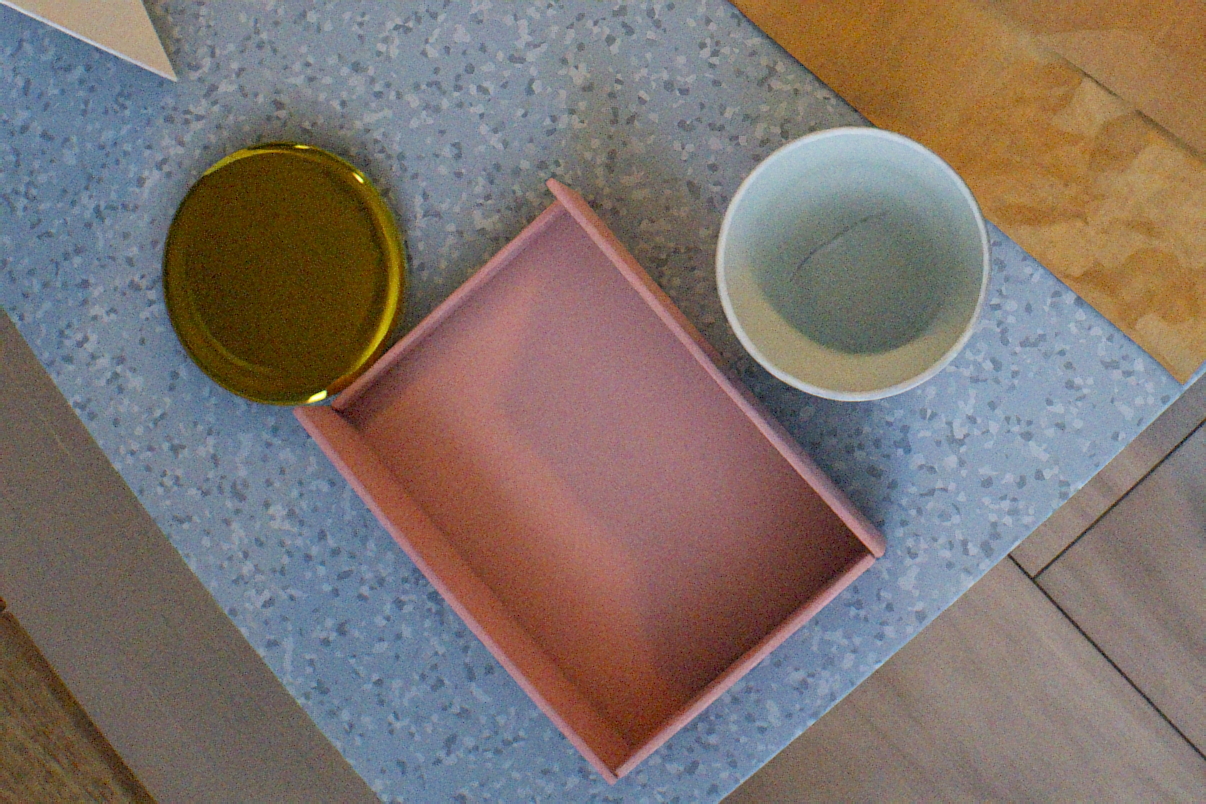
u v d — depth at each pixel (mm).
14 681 780
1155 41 555
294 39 555
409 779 505
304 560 519
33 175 544
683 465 525
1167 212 546
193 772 867
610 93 553
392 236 533
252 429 528
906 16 558
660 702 509
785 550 520
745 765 509
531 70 554
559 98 553
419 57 555
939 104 552
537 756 508
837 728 1208
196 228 531
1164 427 1258
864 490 528
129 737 835
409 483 522
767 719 512
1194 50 555
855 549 520
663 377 531
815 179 513
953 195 494
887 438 531
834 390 476
